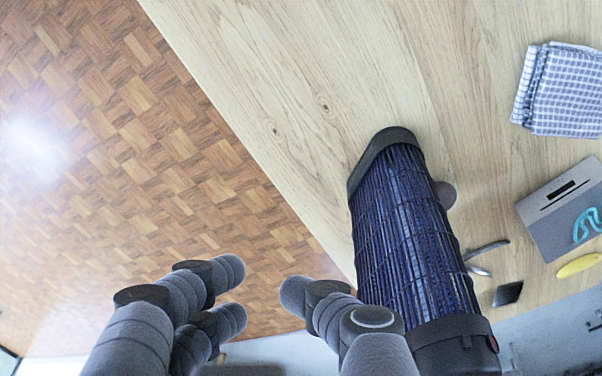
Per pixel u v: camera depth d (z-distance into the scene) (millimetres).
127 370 70
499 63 458
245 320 181
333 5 423
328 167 601
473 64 464
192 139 1466
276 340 2765
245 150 1497
